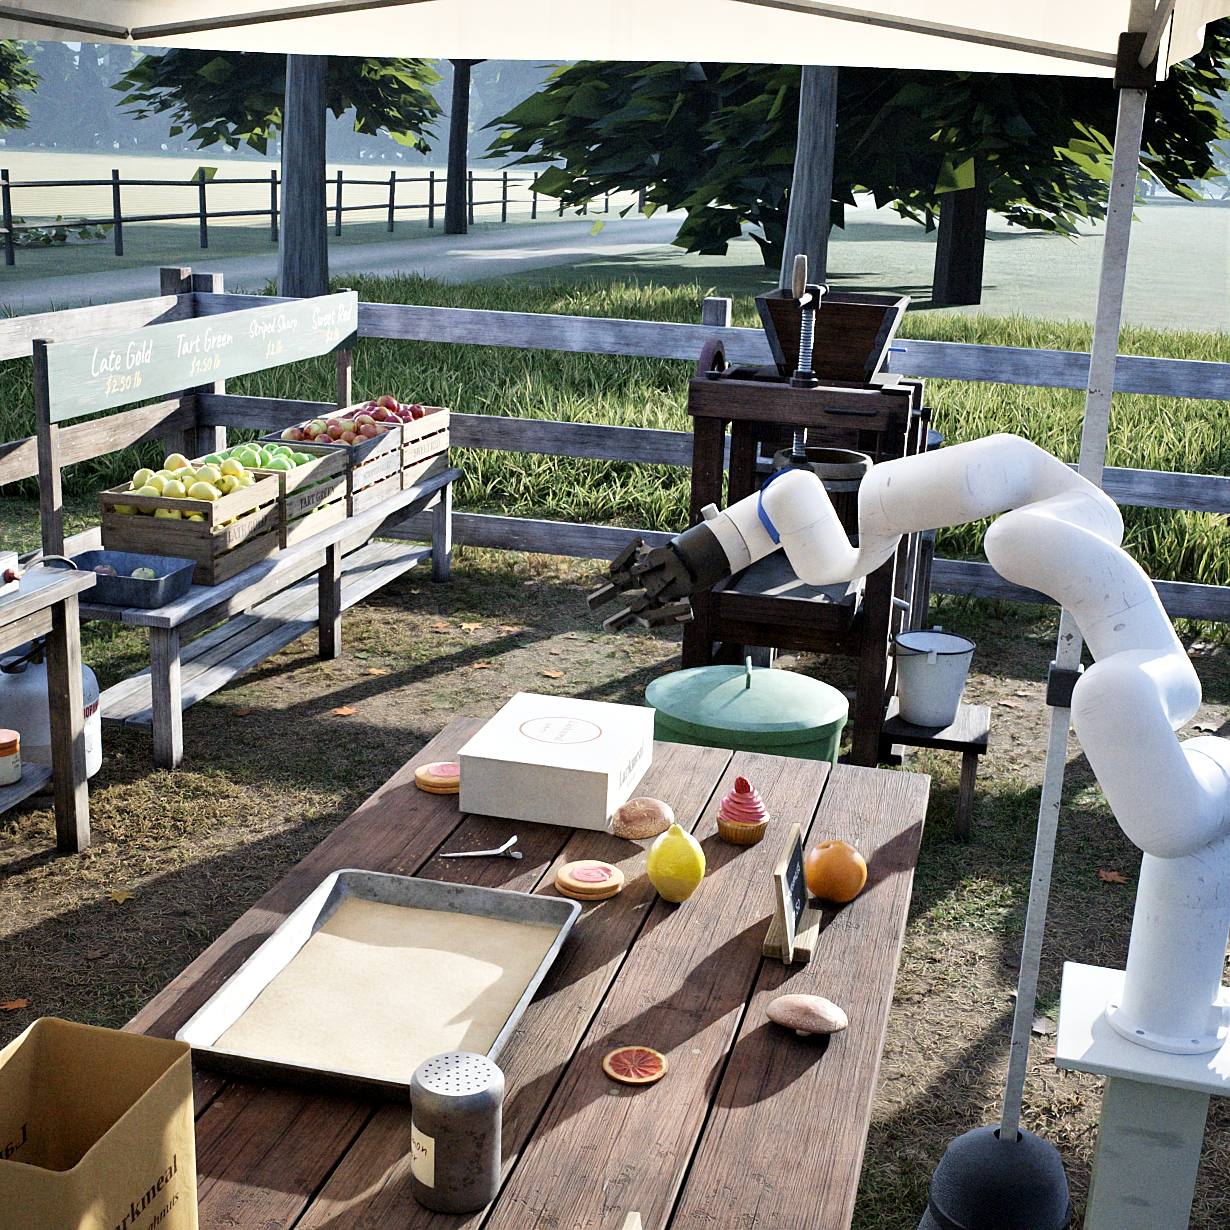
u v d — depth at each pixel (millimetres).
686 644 4363
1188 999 1649
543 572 6888
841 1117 1421
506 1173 1322
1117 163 2149
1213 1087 1596
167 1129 1085
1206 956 1638
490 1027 1532
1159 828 1547
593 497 8008
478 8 2343
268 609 5751
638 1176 1325
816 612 4124
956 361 6396
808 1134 1394
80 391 4694
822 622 4127
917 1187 2844
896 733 4304
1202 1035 1667
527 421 6863
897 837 2028
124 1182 1033
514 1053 1500
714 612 4186
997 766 4918
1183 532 7491
